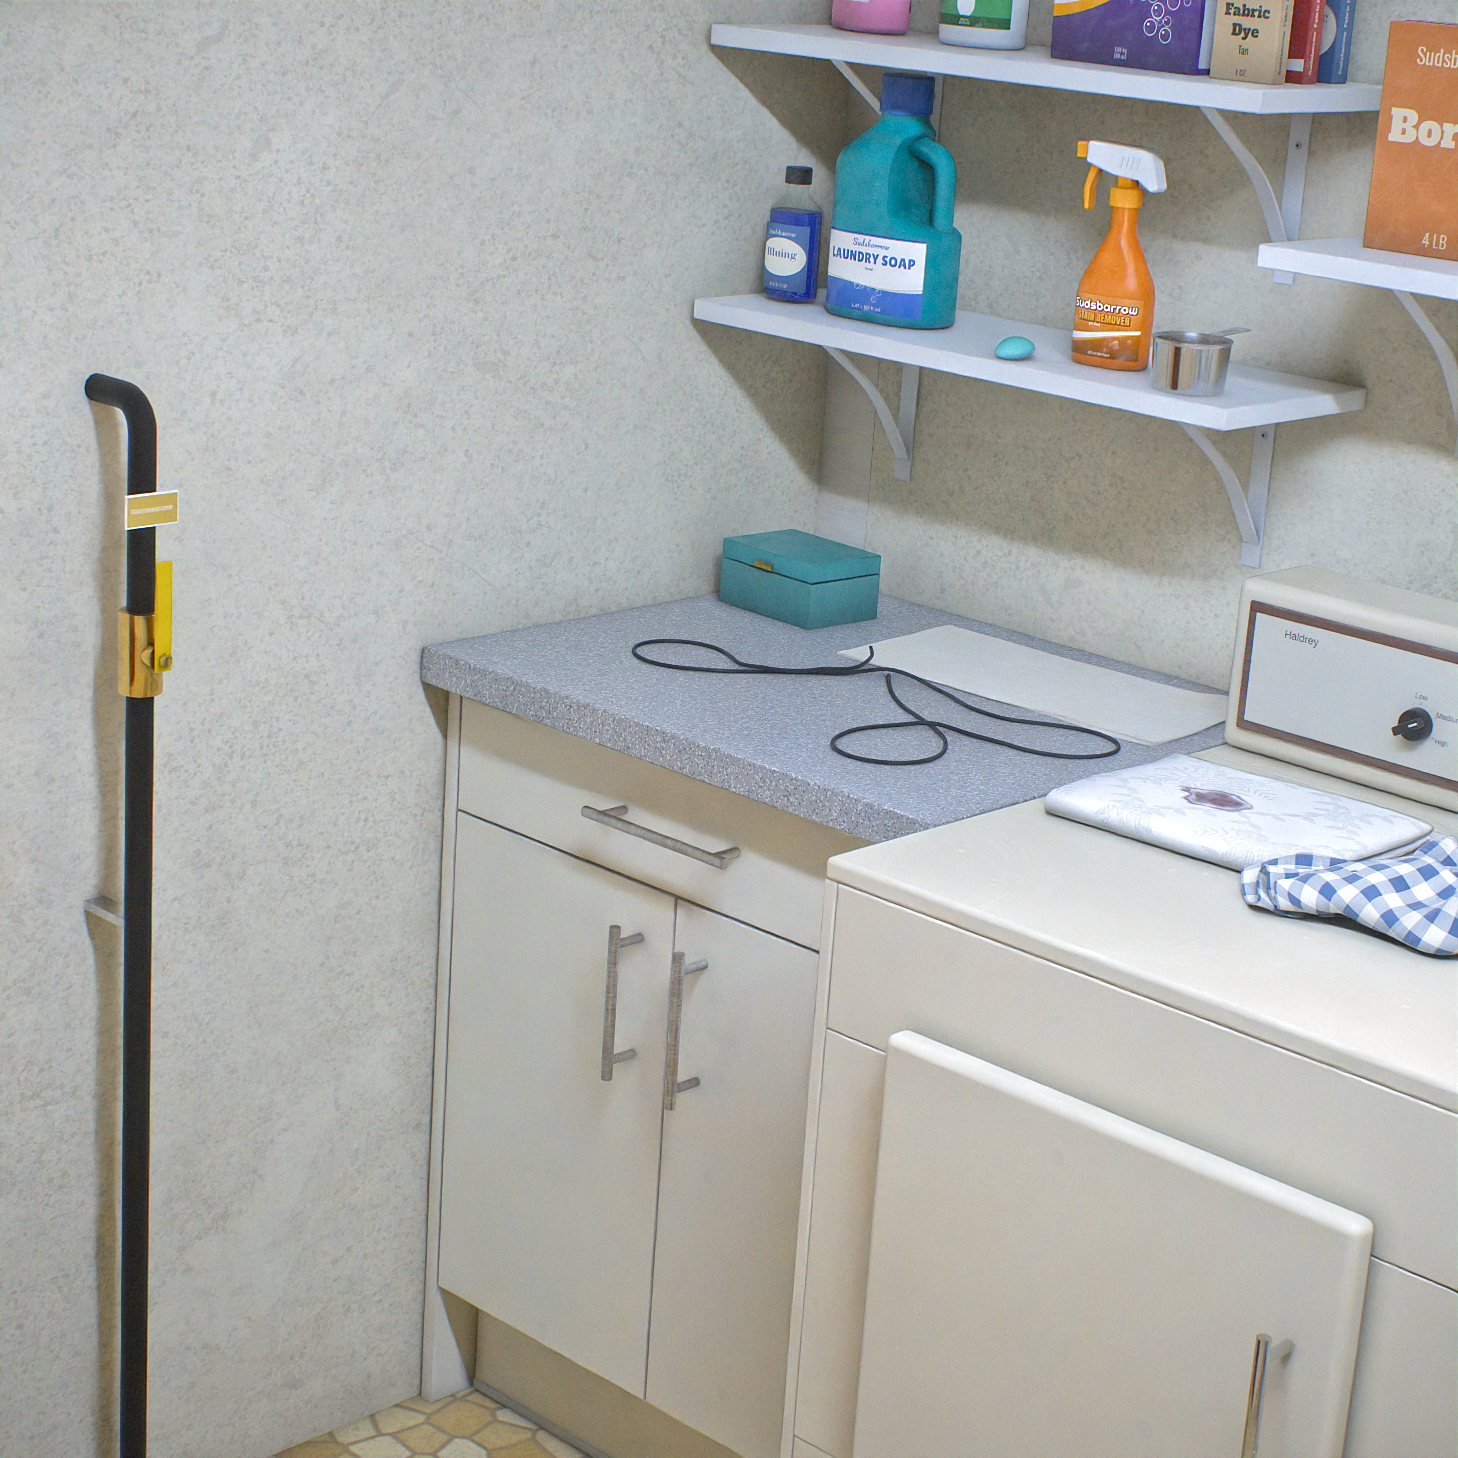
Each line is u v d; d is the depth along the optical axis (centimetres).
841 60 310.8
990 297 333.7
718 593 346.5
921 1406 254.2
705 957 298.5
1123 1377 237.7
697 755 288.8
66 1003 294.0
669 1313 311.1
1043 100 324.2
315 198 291.9
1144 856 261.7
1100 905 248.5
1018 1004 243.4
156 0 273.3
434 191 302.6
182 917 302.0
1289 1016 226.8
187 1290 314.9
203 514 291.5
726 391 340.9
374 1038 325.6
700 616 335.5
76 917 292.3
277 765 306.1
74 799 288.6
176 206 280.4
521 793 314.4
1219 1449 232.0
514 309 314.3
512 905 318.4
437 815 324.3
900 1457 256.9
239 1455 326.3
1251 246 308.5
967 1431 250.8
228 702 299.5
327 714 309.3
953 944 247.4
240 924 307.8
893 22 322.1
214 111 280.8
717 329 337.3
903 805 273.0
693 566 344.1
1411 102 275.1
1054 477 331.4
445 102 300.8
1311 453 307.4
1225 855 259.0
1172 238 315.3
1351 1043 222.3
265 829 307.1
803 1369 268.4
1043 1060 242.5
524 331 316.1
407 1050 329.8
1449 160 273.6
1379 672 281.9
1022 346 302.9
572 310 320.4
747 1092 297.4
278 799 307.3
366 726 313.6
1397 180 277.4
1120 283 299.3
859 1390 259.3
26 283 270.7
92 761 289.1
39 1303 300.8
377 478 306.4
